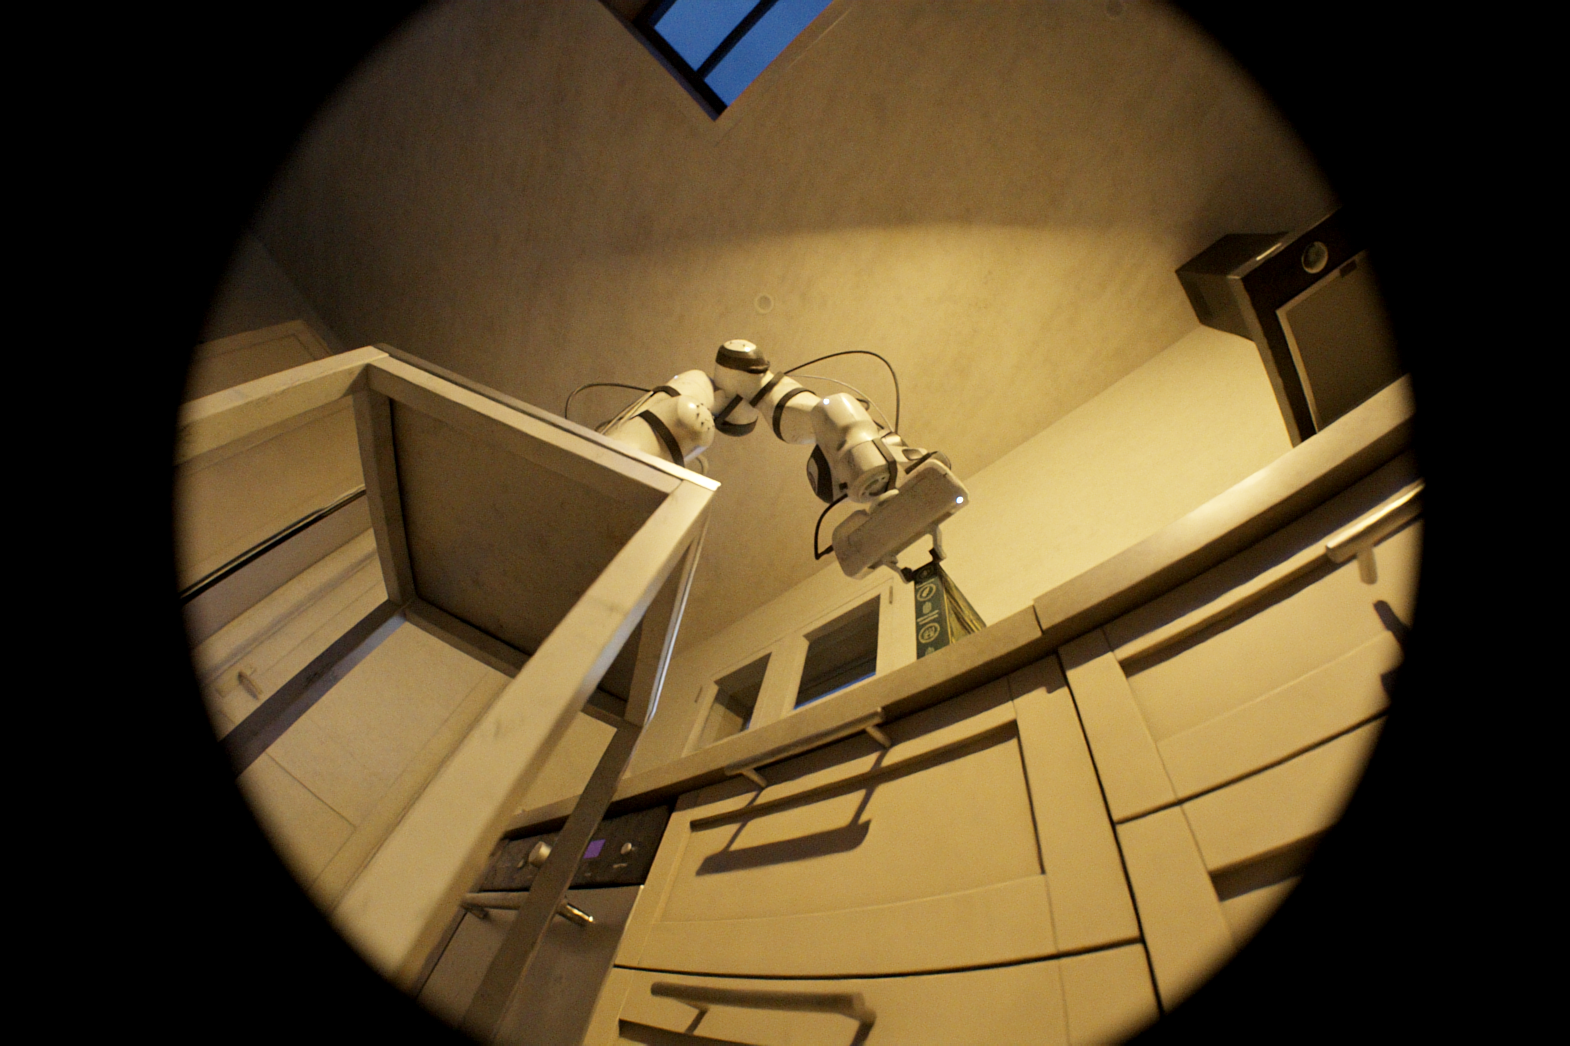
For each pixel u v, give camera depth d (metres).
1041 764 0.296
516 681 0.216
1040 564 1.309
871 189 1.565
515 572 0.519
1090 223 1.471
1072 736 0.295
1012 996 0.197
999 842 0.281
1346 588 0.221
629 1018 0.329
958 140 1.436
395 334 2.189
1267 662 0.233
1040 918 0.220
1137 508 1.179
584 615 0.263
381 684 1.808
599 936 0.445
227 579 1.179
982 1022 0.195
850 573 0.655
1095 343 1.656
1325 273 0.691
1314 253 0.679
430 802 0.158
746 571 2.470
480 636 0.582
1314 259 0.684
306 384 0.334
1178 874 0.187
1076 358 1.697
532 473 0.446
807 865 0.370
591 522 0.460
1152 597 0.323
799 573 2.413
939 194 1.532
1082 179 1.410
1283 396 0.824
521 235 1.846
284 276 2.123
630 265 1.840
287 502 1.400
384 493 0.474
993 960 0.218
